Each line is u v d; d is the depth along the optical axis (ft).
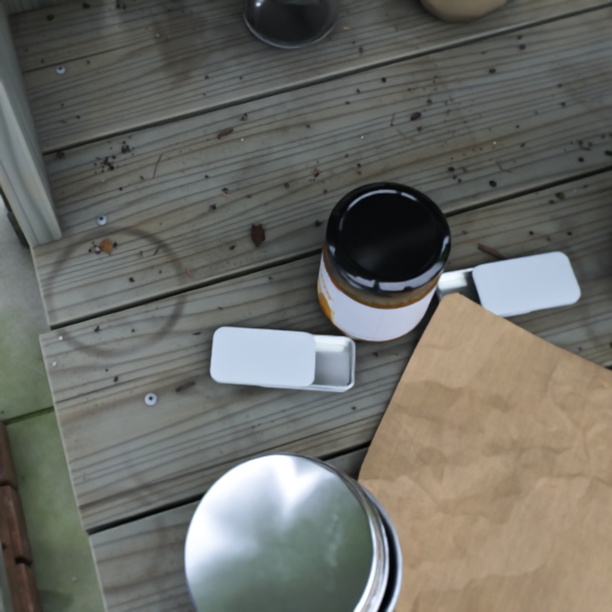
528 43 2.118
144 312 1.835
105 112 2.048
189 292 1.854
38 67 2.105
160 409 1.747
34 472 4.512
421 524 1.643
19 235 4.967
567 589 1.592
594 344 1.793
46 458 4.541
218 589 1.279
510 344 1.778
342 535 1.259
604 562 1.610
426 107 2.044
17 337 4.822
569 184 1.952
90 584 4.279
